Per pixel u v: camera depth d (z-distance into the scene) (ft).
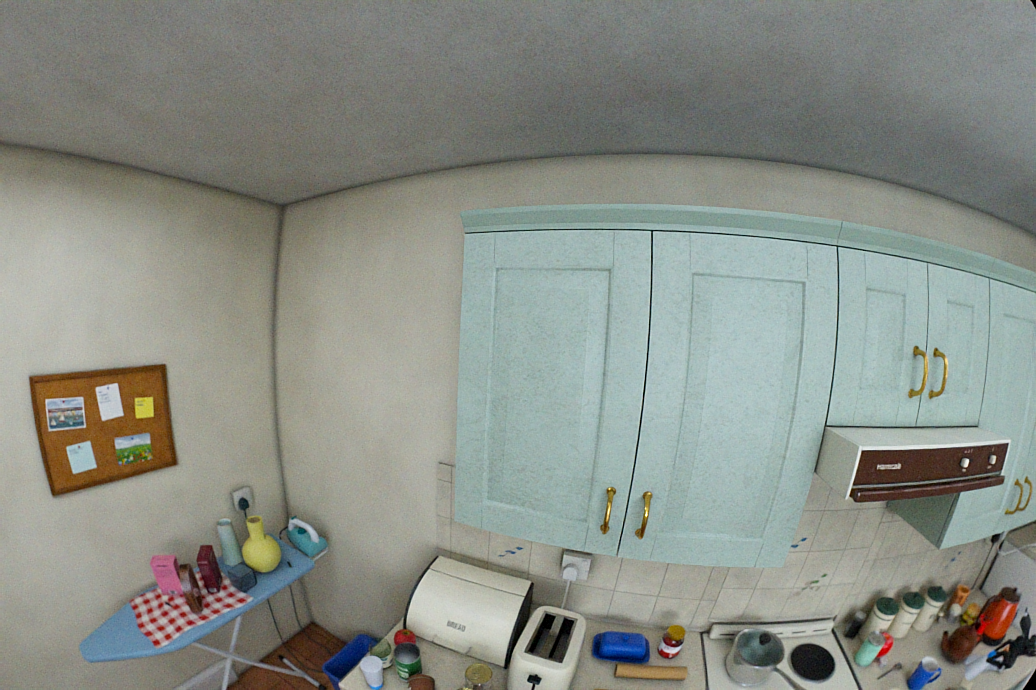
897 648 1.170
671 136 2.488
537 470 2.376
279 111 2.226
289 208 4.736
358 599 4.624
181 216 3.270
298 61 1.663
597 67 1.790
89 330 2.298
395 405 4.053
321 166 3.448
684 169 2.776
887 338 1.414
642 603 2.992
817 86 1.293
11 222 1.220
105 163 2.148
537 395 2.359
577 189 3.171
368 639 4.457
